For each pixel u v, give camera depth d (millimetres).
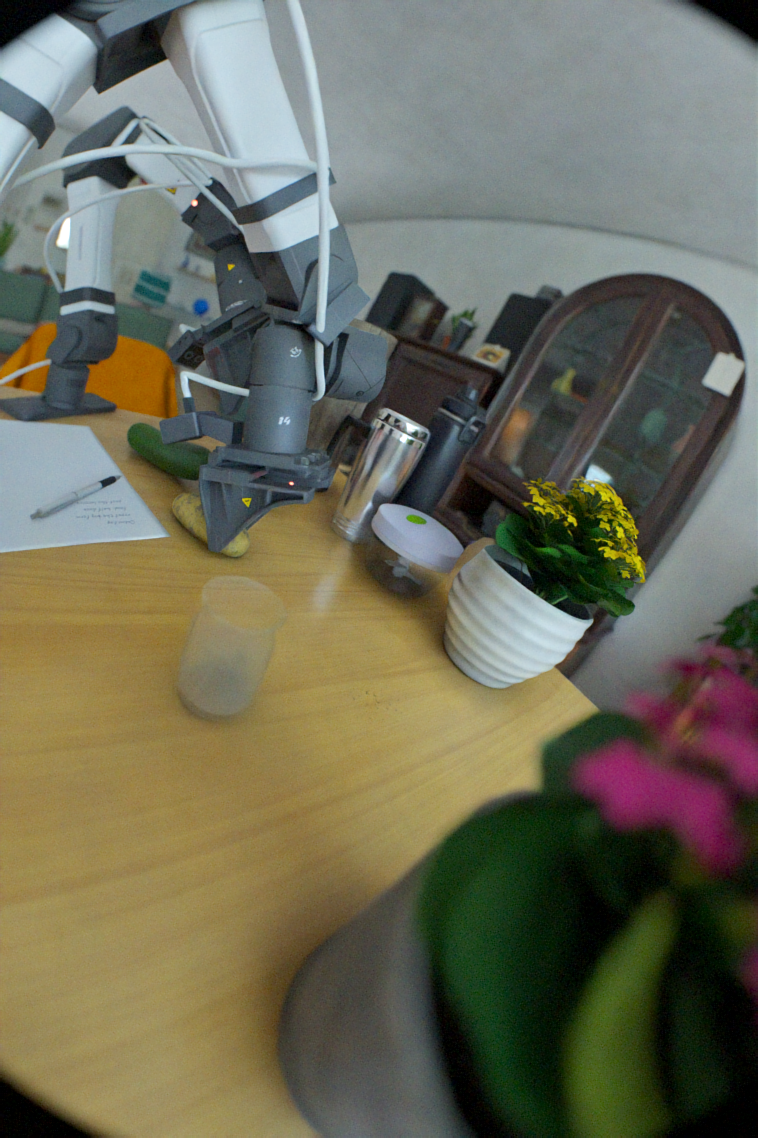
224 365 408
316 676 299
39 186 2359
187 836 152
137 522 345
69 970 78
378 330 549
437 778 262
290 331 281
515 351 1711
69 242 346
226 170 189
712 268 1267
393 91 1210
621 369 1286
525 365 1587
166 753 184
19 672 166
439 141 1519
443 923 53
